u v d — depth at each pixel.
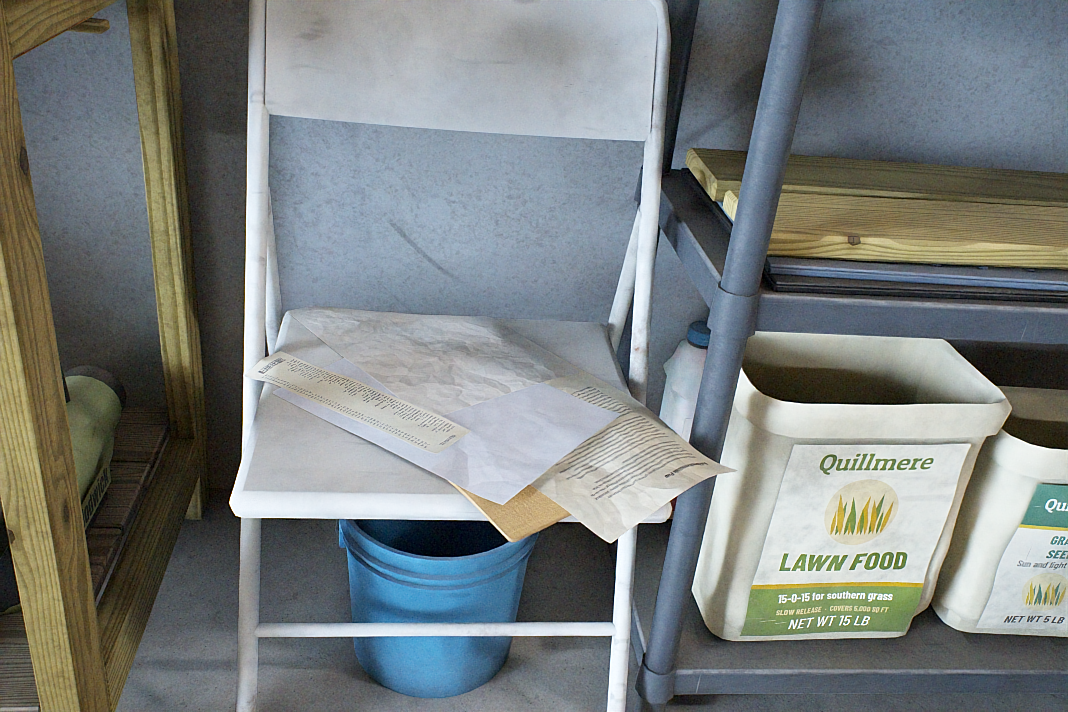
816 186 1.114
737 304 0.925
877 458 1.090
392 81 1.045
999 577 1.220
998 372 1.603
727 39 1.298
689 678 1.170
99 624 1.077
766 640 1.227
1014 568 1.215
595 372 1.095
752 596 1.167
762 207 0.884
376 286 1.415
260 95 1.007
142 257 1.358
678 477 0.917
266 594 1.353
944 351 1.212
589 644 1.328
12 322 0.751
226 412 1.489
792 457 1.072
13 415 0.789
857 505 1.121
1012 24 1.329
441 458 0.906
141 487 1.276
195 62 1.243
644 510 0.867
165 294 1.301
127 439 1.358
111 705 1.045
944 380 1.213
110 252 1.350
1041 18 1.329
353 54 1.032
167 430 1.404
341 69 1.030
